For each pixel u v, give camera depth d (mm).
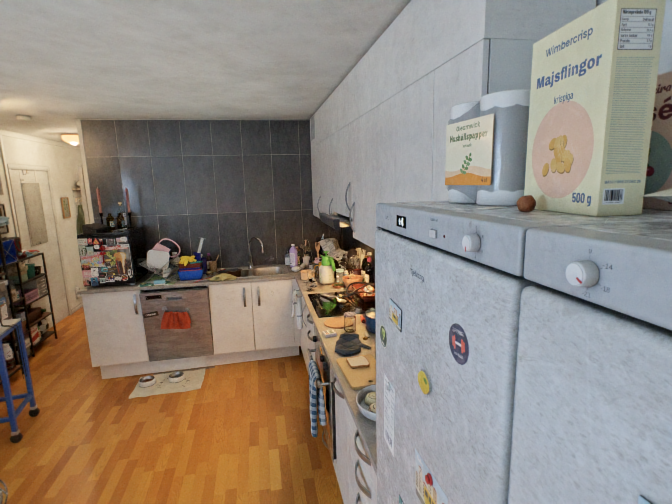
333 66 2316
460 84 1167
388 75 1771
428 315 738
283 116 4026
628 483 343
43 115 3623
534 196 715
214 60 2145
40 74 2322
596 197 566
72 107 3298
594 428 376
